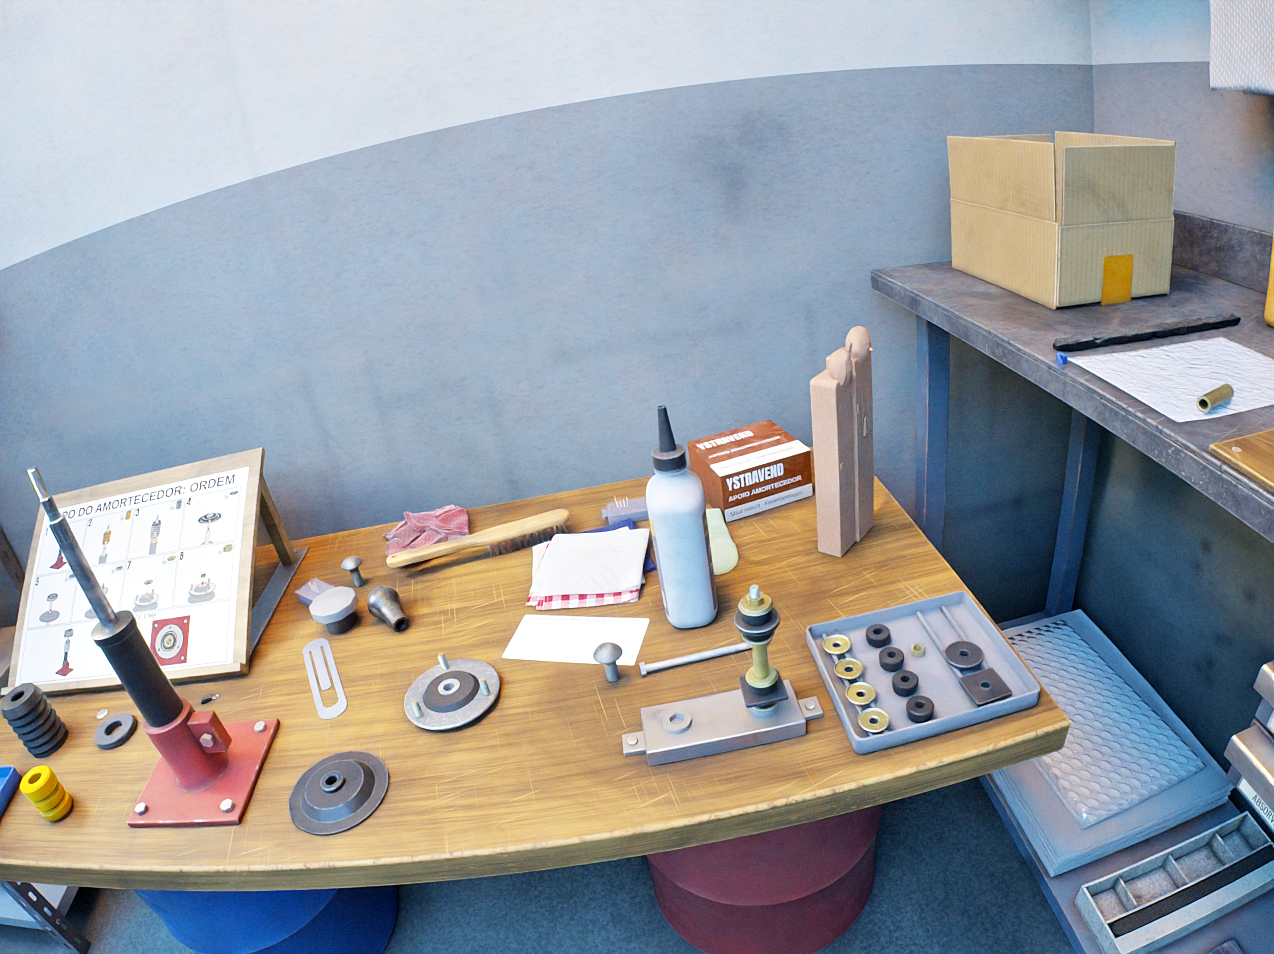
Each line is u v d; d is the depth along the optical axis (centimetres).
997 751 58.8
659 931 106.1
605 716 70.6
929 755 59.3
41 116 83.4
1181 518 100.7
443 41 89.2
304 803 62.5
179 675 81.6
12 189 87.1
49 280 94.4
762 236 106.1
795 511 100.3
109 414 105.5
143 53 82.8
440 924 110.9
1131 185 70.5
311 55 87.4
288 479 114.6
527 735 69.5
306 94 89.6
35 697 70.1
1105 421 55.9
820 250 107.9
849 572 85.7
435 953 105.6
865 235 107.5
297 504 116.8
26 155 85.4
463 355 109.2
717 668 74.5
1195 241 85.2
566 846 57.6
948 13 93.2
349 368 107.9
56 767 69.0
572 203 101.2
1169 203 71.8
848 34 93.9
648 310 109.4
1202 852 80.0
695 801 59.5
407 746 69.8
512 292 105.9
